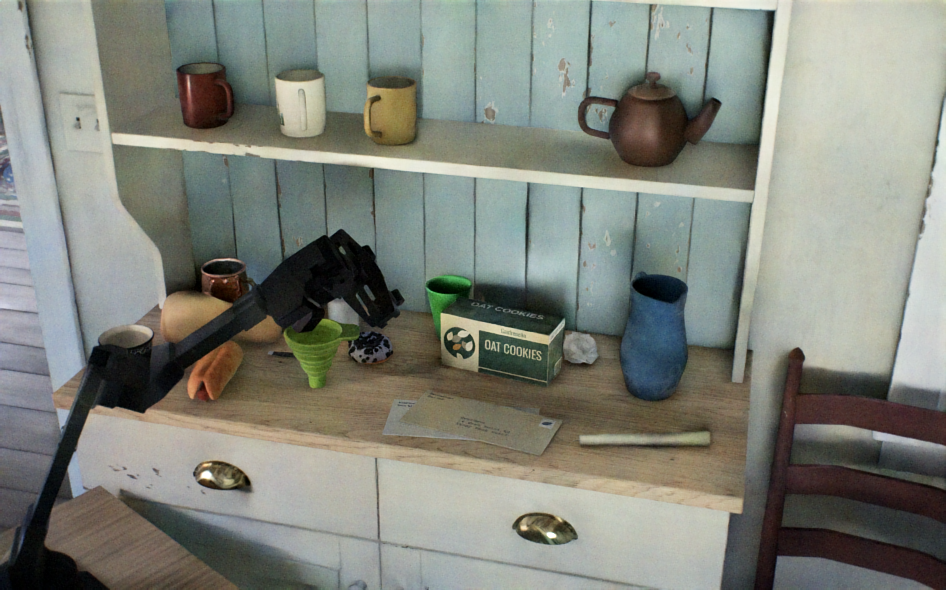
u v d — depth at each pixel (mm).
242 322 1442
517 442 1716
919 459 1993
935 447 1930
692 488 1617
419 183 2011
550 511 1709
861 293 1907
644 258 1962
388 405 1820
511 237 2010
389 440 1727
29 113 2160
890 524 2081
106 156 1890
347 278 1472
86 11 1784
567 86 1867
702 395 1853
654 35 1795
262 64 1991
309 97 1819
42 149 2187
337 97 1981
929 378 1922
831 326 1946
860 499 1906
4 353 3816
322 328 1881
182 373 1448
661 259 1955
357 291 1545
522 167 1723
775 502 1929
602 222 1953
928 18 1698
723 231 1904
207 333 1450
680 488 1617
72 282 2330
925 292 1860
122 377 1423
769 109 1576
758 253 1670
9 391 3589
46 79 2139
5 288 4281
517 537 1746
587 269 1999
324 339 1880
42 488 1492
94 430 1878
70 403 1844
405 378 1899
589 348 1926
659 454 1695
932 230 1814
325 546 1856
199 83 1850
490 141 1839
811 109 1799
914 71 1735
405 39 1904
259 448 1803
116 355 1465
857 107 1779
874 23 1720
